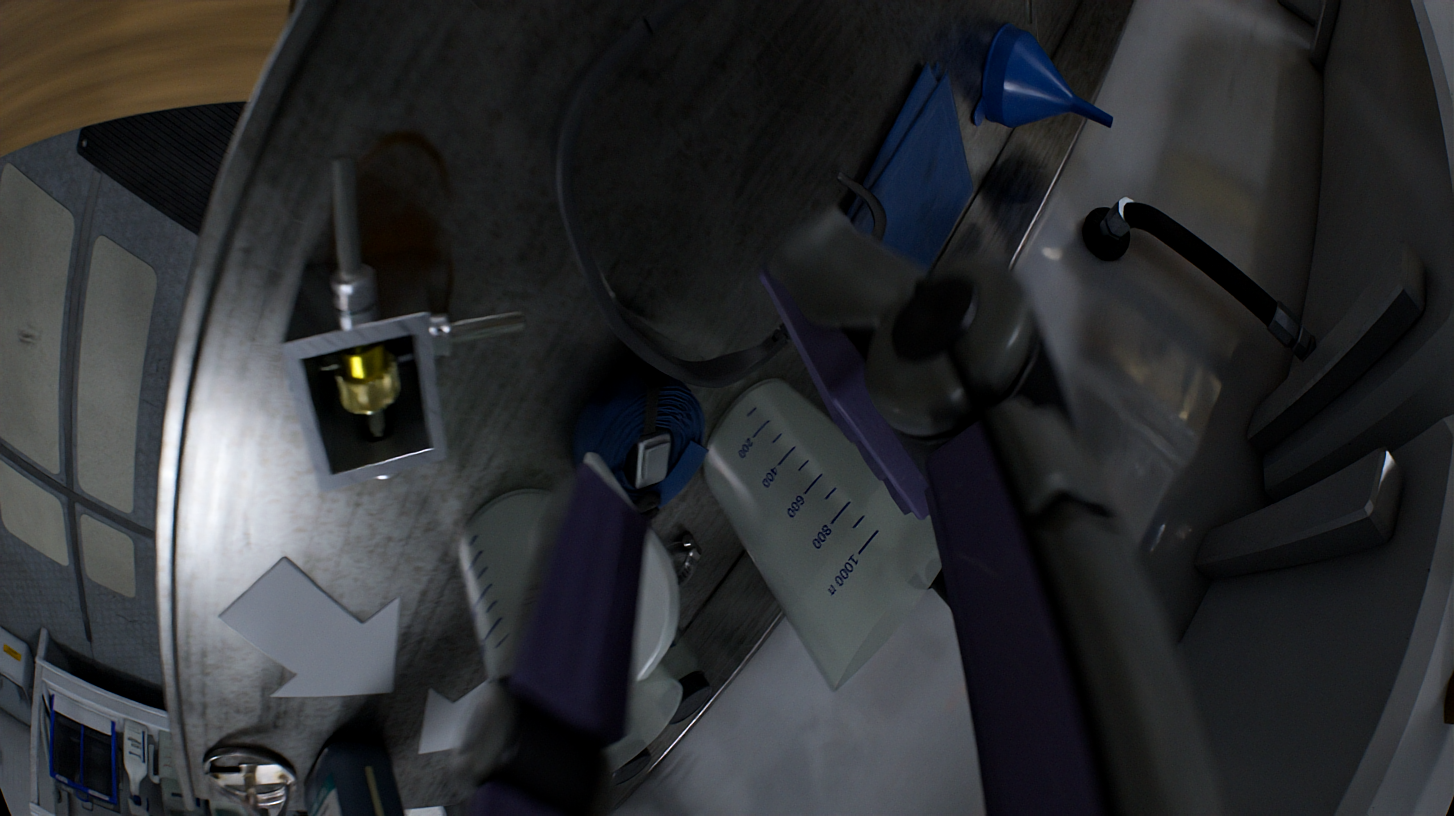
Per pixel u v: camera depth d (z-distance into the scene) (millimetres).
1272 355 245
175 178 424
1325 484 103
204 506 130
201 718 146
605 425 250
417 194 157
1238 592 187
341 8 104
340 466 134
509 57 155
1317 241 205
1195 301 305
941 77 320
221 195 94
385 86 129
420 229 164
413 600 242
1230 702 134
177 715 122
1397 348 65
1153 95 360
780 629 451
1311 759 51
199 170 461
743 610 461
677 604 189
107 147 266
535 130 177
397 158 145
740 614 461
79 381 326
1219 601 210
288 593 178
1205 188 311
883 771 357
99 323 353
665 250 250
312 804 214
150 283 444
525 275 206
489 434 231
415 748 301
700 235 260
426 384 143
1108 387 344
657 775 468
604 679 52
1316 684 70
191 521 126
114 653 456
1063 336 379
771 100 243
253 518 153
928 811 324
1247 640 148
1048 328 389
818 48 243
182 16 105
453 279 184
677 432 287
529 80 165
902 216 364
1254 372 256
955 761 328
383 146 139
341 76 116
